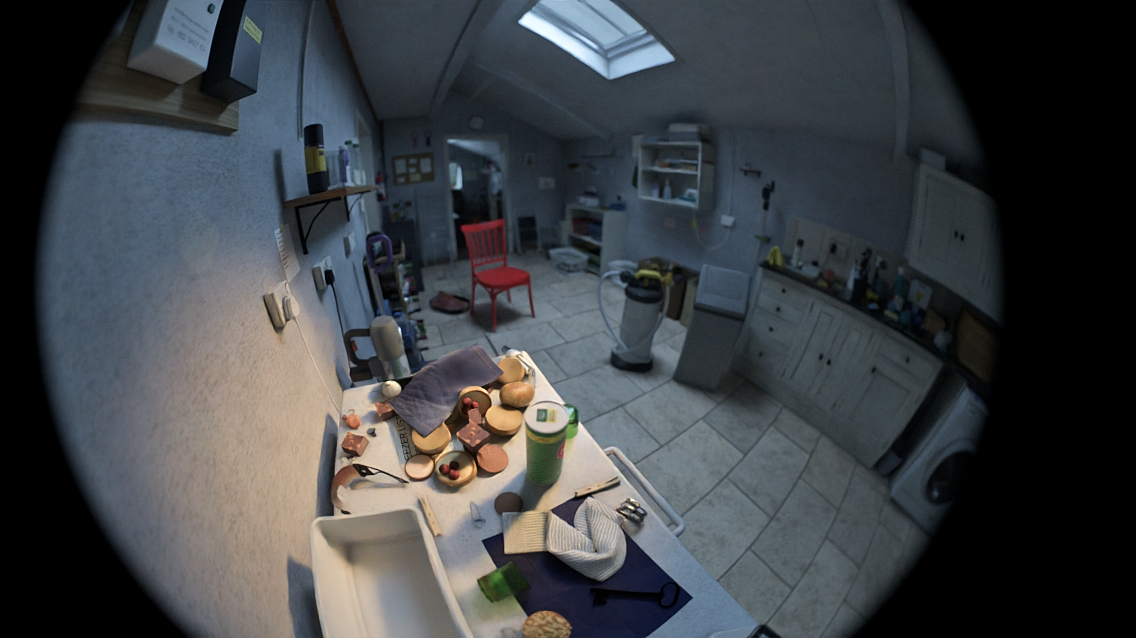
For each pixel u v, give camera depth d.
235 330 0.320
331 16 0.681
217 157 0.259
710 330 1.492
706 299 1.476
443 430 0.516
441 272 4.071
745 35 0.772
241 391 0.295
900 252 0.609
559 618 0.181
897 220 0.593
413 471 0.447
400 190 3.777
